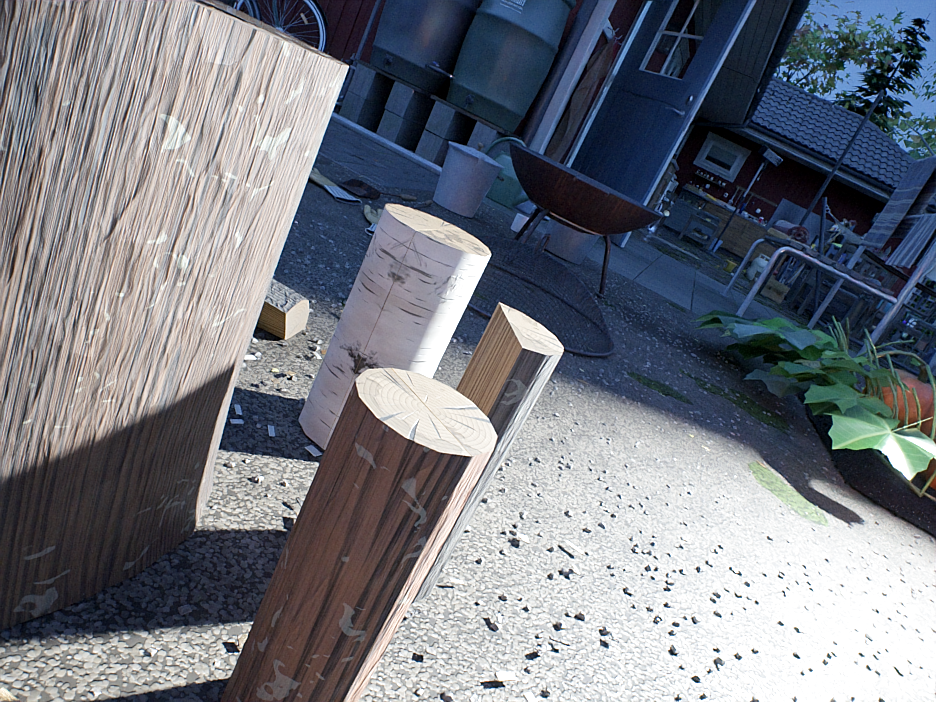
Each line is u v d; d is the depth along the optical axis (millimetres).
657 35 4995
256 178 433
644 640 762
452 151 2885
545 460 1078
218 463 711
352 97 4360
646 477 1195
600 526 960
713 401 1939
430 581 646
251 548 621
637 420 1463
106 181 349
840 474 1831
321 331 1153
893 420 1658
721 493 1285
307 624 392
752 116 12404
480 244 814
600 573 849
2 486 399
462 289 763
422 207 2735
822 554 1232
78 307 376
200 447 552
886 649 996
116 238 371
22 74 298
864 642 990
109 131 336
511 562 786
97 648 465
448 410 396
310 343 1089
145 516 516
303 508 403
